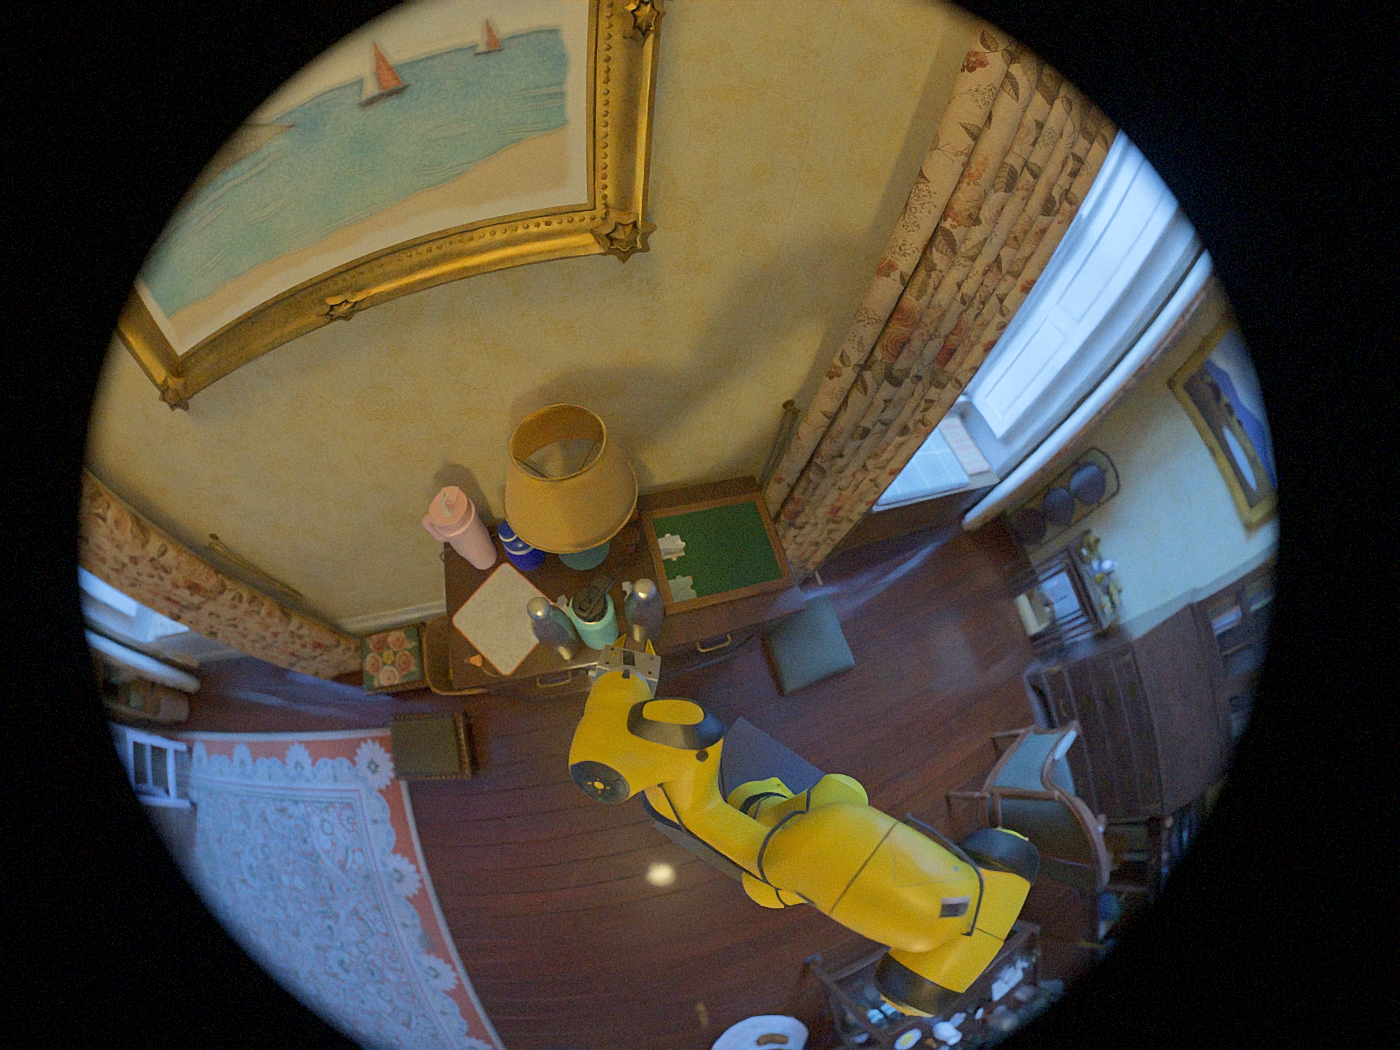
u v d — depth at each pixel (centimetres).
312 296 38.3
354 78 15.5
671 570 107.0
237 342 35.5
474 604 98.2
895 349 66.6
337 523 88.6
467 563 103.2
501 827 132.4
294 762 123.6
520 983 96.2
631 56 25.1
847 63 28.3
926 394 80.5
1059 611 193.7
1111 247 74.3
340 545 97.2
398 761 122.8
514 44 20.6
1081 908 100.6
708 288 65.9
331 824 114.8
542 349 68.5
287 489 70.5
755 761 87.3
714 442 109.9
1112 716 116.8
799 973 107.3
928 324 60.9
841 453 98.7
